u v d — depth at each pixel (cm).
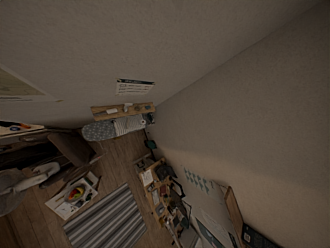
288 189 48.3
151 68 40.3
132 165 198.6
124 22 20.4
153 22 22.0
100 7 17.1
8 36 17.7
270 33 38.1
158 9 19.7
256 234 67.2
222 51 41.8
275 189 52.8
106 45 24.6
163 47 30.4
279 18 31.3
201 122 80.6
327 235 42.4
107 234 151.2
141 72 41.3
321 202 40.8
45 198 121.6
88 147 140.6
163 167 146.6
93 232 141.8
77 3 15.8
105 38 22.7
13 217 105.6
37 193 118.6
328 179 37.6
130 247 166.5
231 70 52.4
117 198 169.6
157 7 19.3
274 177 51.5
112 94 56.3
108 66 32.3
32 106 45.5
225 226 96.7
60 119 78.7
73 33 19.9
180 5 20.1
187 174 126.7
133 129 128.5
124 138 200.0
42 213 117.9
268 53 40.1
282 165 47.4
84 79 35.8
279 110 42.5
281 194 51.3
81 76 33.7
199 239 144.0
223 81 57.3
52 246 117.4
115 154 182.9
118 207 167.7
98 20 18.9
